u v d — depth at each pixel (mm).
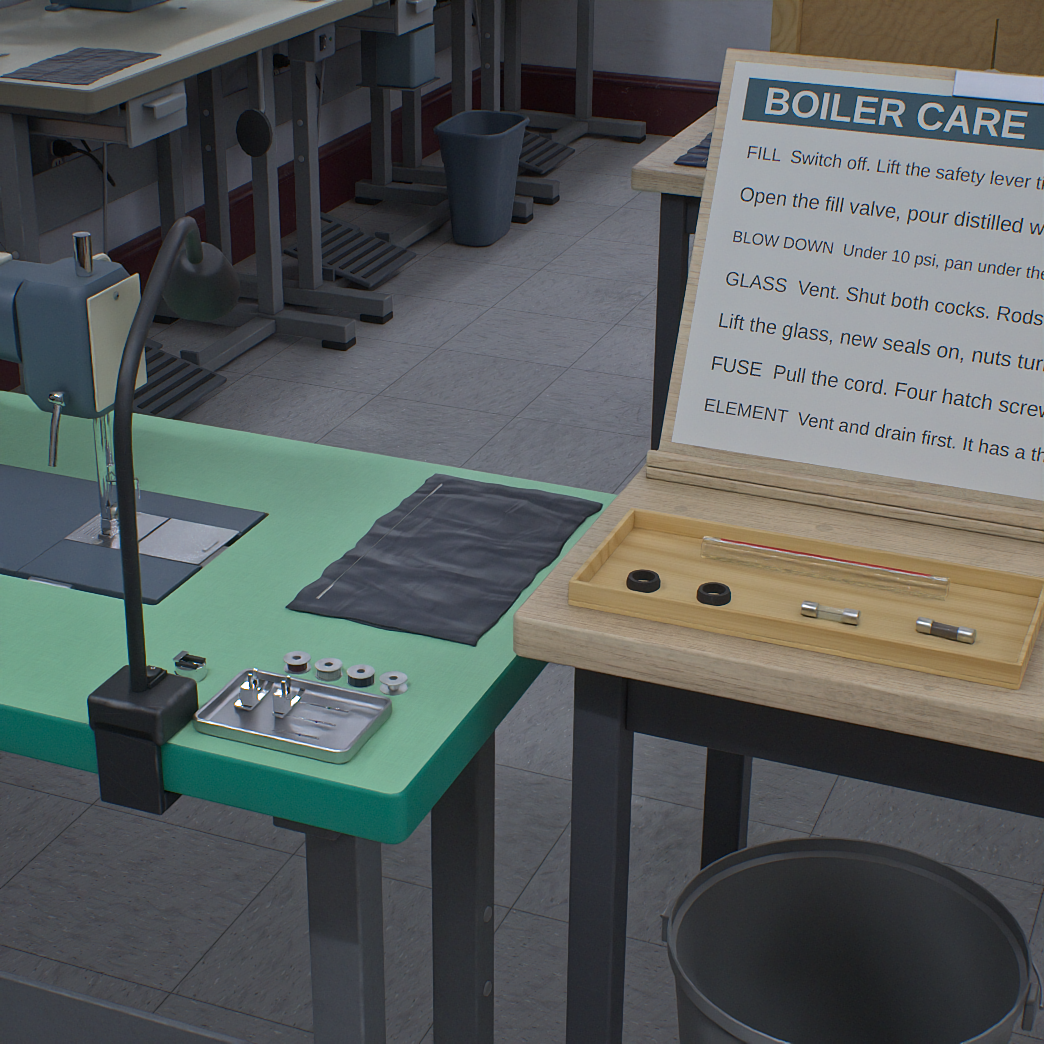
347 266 4584
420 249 4960
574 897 1422
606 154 5842
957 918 1673
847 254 1496
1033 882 2512
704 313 1532
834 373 1496
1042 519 1412
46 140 3961
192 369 3970
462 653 1470
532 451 3779
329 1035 1499
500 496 1722
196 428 1867
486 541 1641
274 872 2515
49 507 1696
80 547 1624
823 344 1500
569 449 3790
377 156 5259
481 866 1675
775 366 1512
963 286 1466
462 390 4070
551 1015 2265
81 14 3744
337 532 1660
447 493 1727
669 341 2788
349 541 1645
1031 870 2535
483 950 1718
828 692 1243
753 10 5818
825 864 1717
